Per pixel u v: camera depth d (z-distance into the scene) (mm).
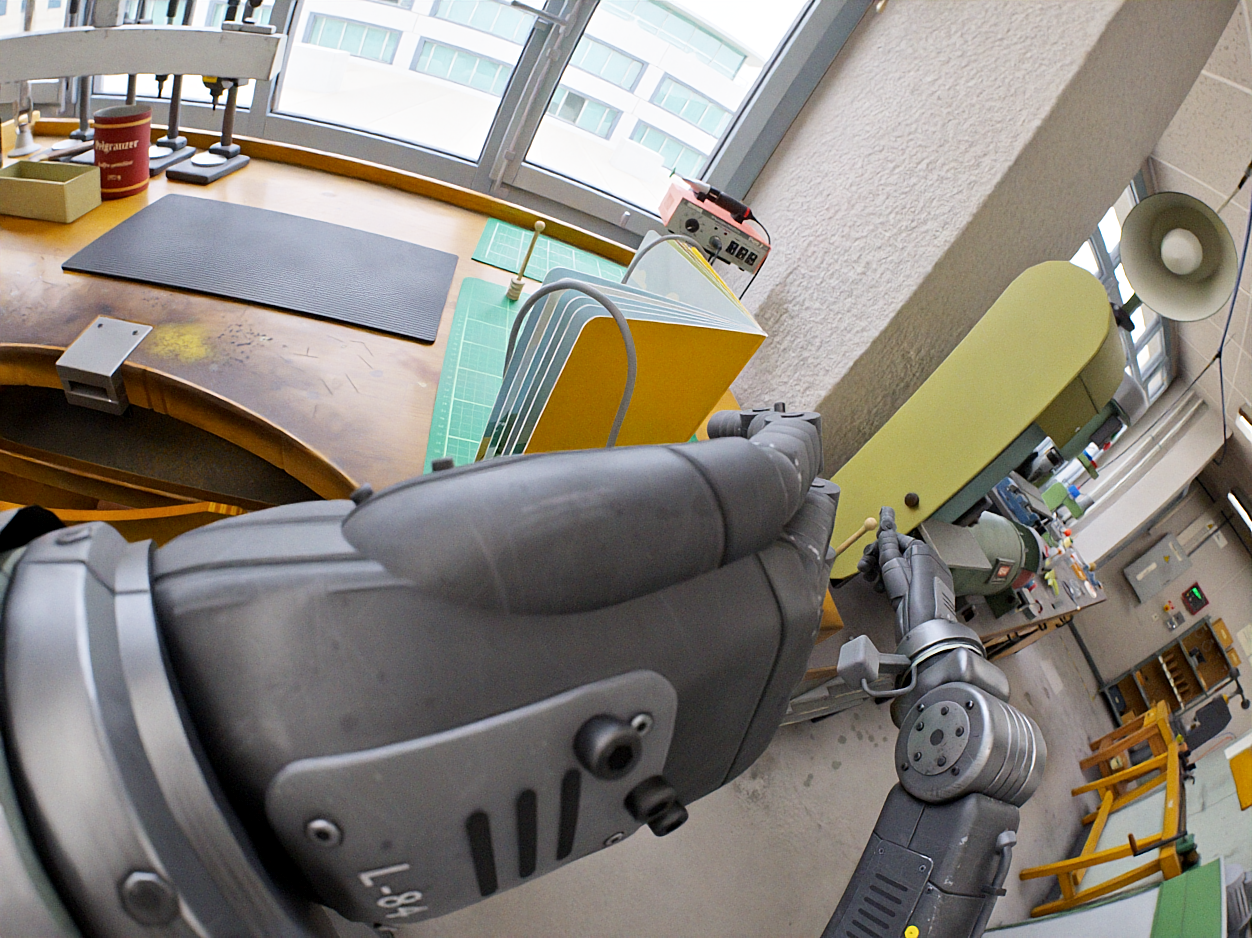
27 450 237
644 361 281
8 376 182
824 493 95
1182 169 747
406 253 536
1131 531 2384
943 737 180
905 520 498
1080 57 270
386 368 388
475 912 728
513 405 286
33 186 208
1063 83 302
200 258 348
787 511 61
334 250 468
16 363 182
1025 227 459
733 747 60
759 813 1196
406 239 572
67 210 255
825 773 1396
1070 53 281
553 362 249
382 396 364
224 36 246
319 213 520
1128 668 3212
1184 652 2505
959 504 514
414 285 493
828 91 798
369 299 436
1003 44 366
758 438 69
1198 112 484
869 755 1533
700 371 333
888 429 542
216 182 459
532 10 622
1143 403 717
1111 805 1615
